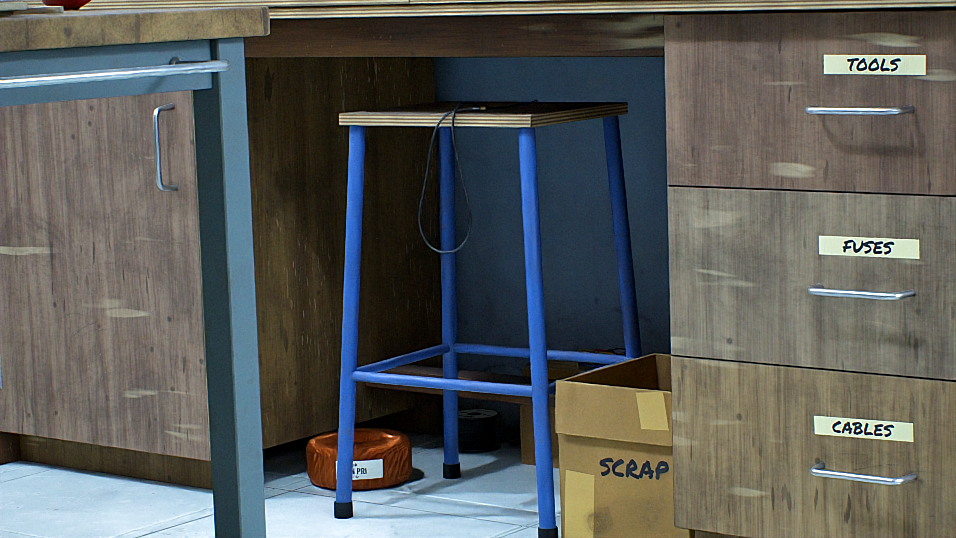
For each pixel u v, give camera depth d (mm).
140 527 3616
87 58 1994
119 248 3843
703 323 3152
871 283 2986
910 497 2991
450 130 3767
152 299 3810
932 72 2895
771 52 3033
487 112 3458
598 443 3359
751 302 3101
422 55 3414
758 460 3126
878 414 3004
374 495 3784
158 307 3804
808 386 3064
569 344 4199
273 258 3873
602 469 3360
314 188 3947
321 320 3982
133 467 3975
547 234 4198
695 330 3162
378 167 4084
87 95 1996
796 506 3099
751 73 3056
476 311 4322
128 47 2032
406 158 4146
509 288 4267
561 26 3254
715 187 3119
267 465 4043
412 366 4070
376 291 4099
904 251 2950
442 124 3449
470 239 4309
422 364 4218
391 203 4119
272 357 3885
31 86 1944
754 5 3003
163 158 3752
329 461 3813
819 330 3042
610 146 3596
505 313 4281
